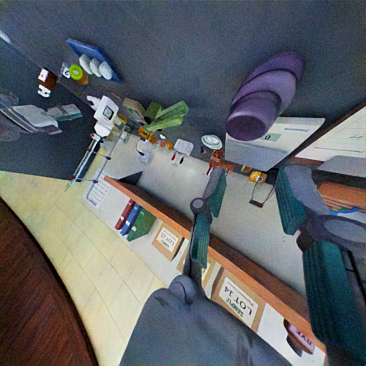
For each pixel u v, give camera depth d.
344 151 0.294
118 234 0.994
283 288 0.513
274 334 0.568
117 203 1.040
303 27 0.170
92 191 1.184
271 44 0.188
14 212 1.573
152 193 0.928
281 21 0.172
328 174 0.391
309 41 0.176
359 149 0.279
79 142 1.150
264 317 0.583
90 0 0.273
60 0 0.315
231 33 0.196
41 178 1.564
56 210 1.342
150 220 0.783
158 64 0.298
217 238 0.683
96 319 0.908
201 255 0.068
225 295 0.511
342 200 0.409
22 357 1.105
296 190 0.068
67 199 1.323
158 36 0.249
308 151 0.328
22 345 1.132
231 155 0.437
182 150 0.636
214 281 0.601
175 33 0.230
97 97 0.713
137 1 0.227
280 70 0.179
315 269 0.052
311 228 0.056
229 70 0.234
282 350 0.557
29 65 0.851
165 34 0.239
